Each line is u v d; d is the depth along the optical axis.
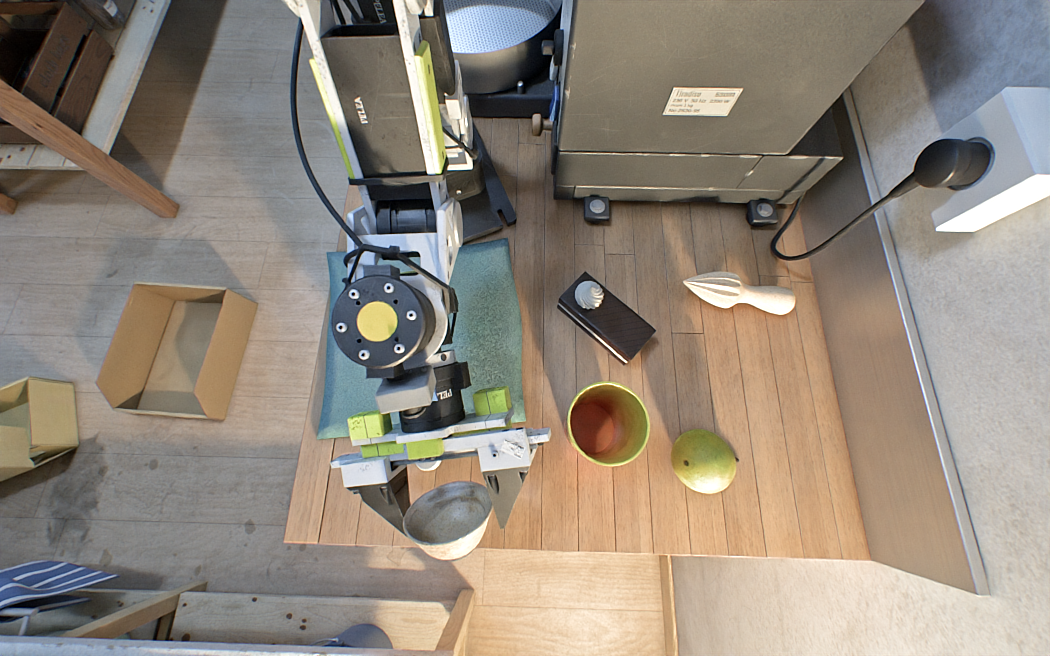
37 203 1.603
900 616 0.453
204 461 1.308
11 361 1.410
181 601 1.100
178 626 1.082
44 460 1.279
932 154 0.358
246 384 1.382
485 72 0.593
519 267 0.594
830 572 0.558
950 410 0.405
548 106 0.650
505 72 0.601
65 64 1.283
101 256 1.532
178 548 1.232
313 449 0.518
